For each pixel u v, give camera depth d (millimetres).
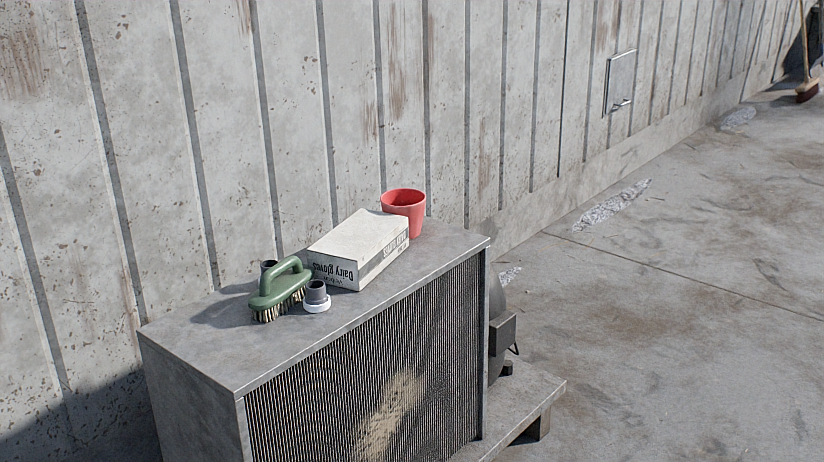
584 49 3377
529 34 3014
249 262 2220
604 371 2555
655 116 4159
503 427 2110
